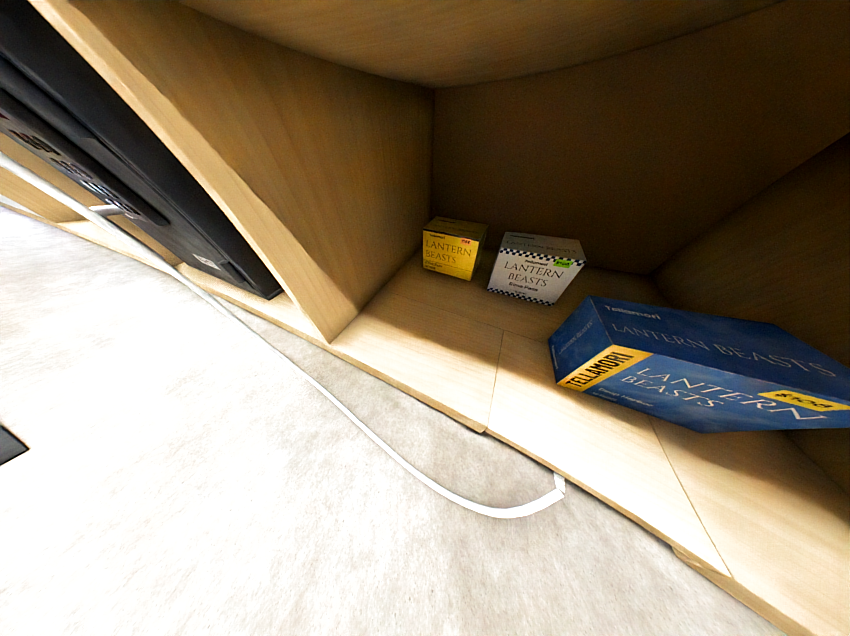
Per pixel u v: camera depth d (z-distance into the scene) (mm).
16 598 285
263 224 208
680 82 331
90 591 277
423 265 537
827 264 284
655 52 325
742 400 209
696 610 254
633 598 253
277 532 282
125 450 364
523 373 311
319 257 283
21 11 227
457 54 212
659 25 237
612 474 229
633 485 225
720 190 378
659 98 343
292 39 175
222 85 164
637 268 490
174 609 259
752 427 228
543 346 347
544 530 277
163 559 282
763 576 199
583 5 152
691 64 322
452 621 238
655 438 254
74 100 243
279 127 199
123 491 329
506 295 450
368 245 379
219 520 296
